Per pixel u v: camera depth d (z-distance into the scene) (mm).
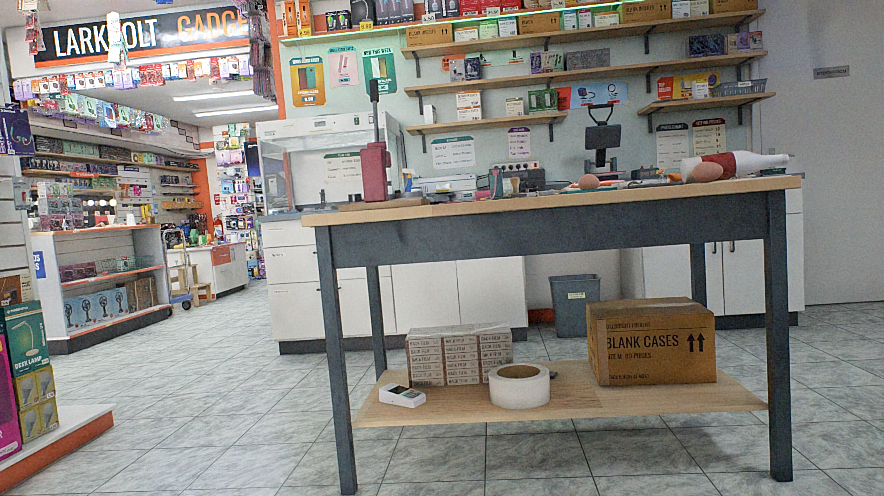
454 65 3582
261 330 4379
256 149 8470
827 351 2735
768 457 1739
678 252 3201
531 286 3855
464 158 3829
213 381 3069
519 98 3540
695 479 1644
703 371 1823
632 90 3691
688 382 1833
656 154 3716
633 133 3716
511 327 3329
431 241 1633
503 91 3766
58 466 2102
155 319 5113
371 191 1710
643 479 1668
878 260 3658
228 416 2496
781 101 3618
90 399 2919
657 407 1658
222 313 5354
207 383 3040
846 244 3666
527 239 1607
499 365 1999
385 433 2165
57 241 4358
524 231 1606
